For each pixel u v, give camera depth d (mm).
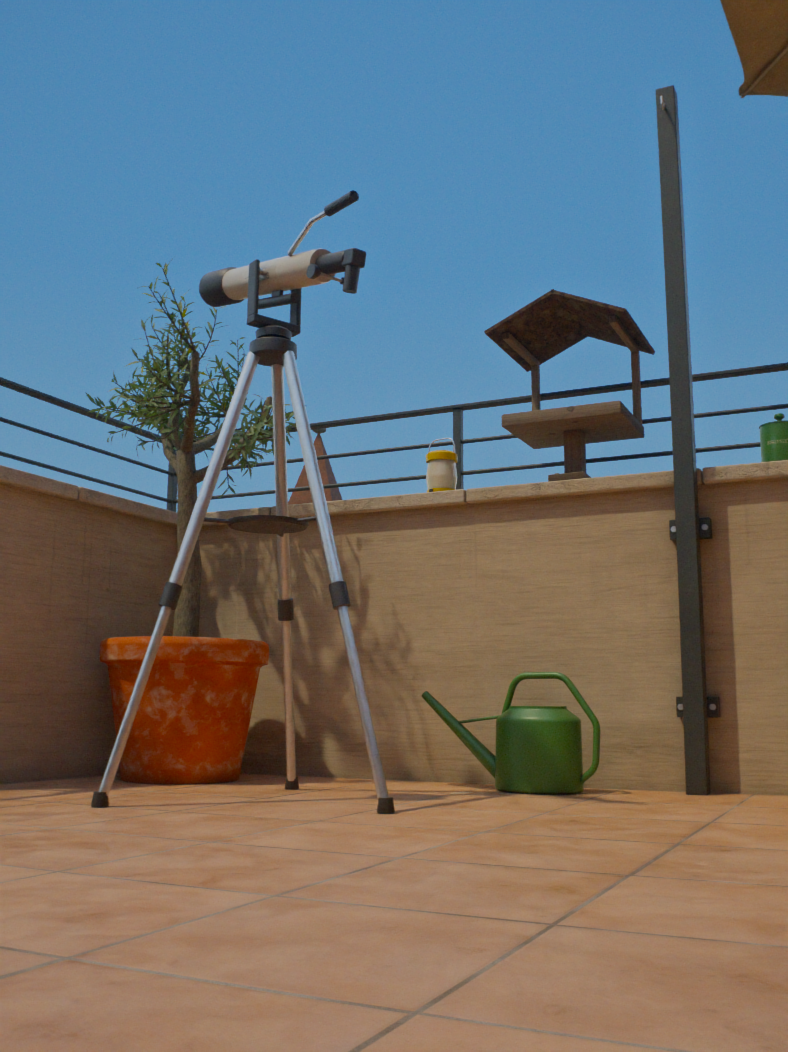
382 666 2880
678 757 2488
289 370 2274
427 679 2814
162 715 2584
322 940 911
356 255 2097
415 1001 725
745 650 2460
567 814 1959
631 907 1065
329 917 1009
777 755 2390
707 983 773
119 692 2644
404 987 761
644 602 2586
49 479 2720
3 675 2565
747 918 1008
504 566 2768
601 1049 624
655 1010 704
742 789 2412
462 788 2543
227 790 2432
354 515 2999
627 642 2589
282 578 2415
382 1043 634
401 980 781
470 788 2544
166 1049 618
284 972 801
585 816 1925
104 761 2872
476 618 2779
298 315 2370
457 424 3153
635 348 2877
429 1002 723
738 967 819
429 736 2784
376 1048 625
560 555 2704
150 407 2683
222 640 2617
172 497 3599
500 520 2795
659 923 987
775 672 2422
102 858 1367
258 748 3015
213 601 3171
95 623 2880
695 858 1403
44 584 2715
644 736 2532
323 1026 667
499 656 2733
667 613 2557
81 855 1390
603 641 2616
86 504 2882
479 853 1447
